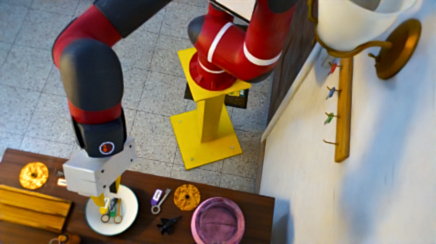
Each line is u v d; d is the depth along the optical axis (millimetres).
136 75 2284
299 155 1253
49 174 1183
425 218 497
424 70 572
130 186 1191
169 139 2145
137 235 1137
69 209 1144
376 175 665
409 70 619
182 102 2243
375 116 717
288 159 1413
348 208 760
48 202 1139
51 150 2058
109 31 663
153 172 2062
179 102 2241
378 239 613
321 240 884
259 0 715
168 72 2313
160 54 2356
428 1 601
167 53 2364
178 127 2161
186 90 2274
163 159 2096
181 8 2507
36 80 2209
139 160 2081
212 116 1771
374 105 731
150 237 1138
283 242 1248
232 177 2093
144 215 1161
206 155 2112
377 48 772
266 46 855
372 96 749
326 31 600
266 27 780
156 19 2455
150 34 2406
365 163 720
